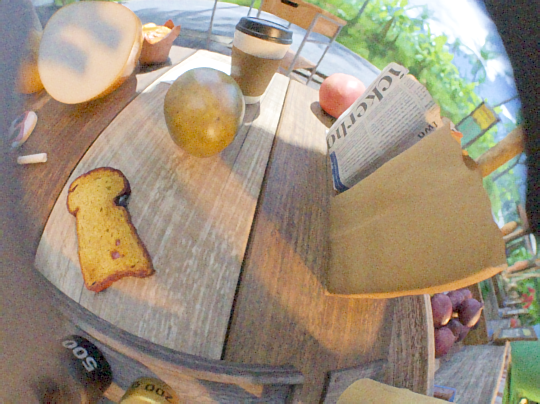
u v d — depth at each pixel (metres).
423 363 0.094
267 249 0.143
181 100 0.103
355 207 0.143
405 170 0.099
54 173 0.096
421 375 0.085
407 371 0.104
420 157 0.089
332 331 0.126
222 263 0.127
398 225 0.092
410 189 0.090
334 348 0.119
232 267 0.128
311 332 0.122
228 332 0.112
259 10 0.860
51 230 0.079
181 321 0.098
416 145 0.096
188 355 0.084
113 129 0.140
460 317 0.149
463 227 0.052
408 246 0.081
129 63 0.124
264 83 0.187
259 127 0.205
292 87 0.280
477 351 0.121
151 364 0.061
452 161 0.065
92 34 0.074
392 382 0.110
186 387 0.066
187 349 0.089
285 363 0.104
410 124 0.110
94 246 0.089
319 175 0.201
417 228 0.078
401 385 0.096
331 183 0.202
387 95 0.132
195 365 0.073
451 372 0.106
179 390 0.063
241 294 0.122
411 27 4.271
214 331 0.102
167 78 0.195
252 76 0.172
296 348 0.112
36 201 0.077
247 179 0.167
